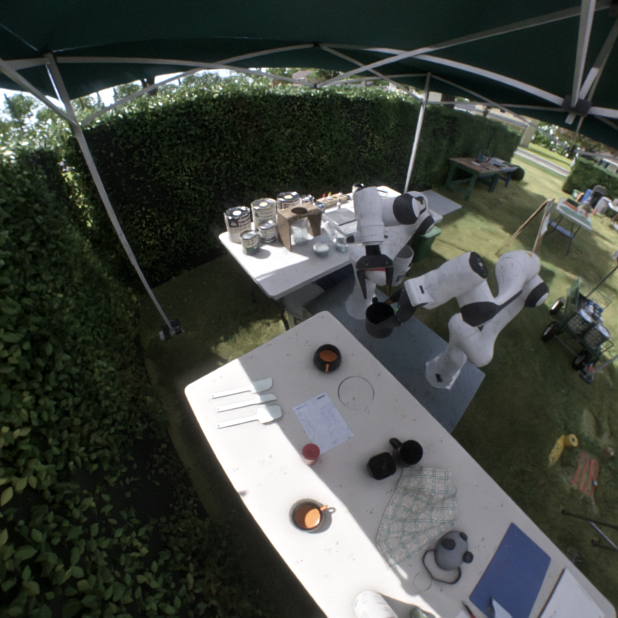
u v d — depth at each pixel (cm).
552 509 92.6
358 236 71.5
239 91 156.1
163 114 134.5
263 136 196.8
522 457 121.1
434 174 402.9
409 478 68.4
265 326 203.6
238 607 57.0
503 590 39.5
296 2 67.0
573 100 37.7
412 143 308.5
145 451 94.8
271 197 254.1
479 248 292.6
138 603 30.7
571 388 149.3
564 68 72.6
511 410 146.1
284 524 61.9
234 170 209.7
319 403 91.2
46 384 45.2
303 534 59.7
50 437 39.7
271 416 86.4
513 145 591.2
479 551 49.5
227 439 81.1
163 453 113.7
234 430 83.5
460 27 90.0
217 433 82.3
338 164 270.6
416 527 57.2
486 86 135.5
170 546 56.4
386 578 48.5
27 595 16.3
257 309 218.2
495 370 168.6
